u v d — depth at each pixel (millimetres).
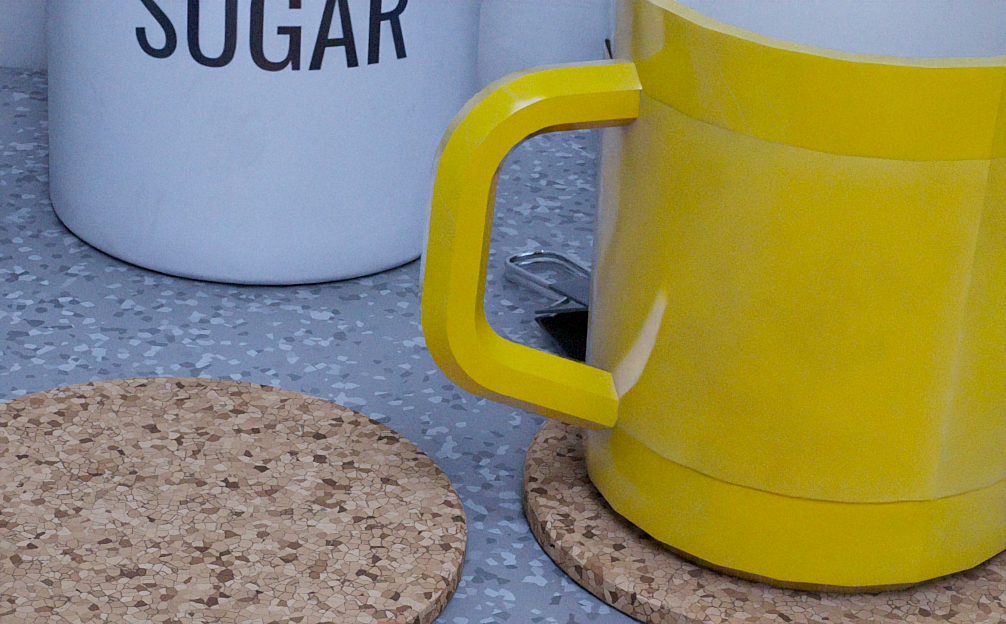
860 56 394
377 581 432
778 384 418
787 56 395
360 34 522
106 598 422
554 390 436
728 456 427
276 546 440
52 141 558
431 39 535
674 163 414
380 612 424
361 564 436
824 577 432
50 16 547
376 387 506
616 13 424
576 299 510
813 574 432
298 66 520
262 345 519
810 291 409
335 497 456
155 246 540
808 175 401
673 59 408
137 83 527
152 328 522
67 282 538
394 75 531
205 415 479
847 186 400
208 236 536
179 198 533
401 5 524
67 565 430
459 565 441
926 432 421
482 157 412
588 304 507
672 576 440
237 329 524
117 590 425
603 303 443
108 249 547
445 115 548
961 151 399
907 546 432
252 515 448
